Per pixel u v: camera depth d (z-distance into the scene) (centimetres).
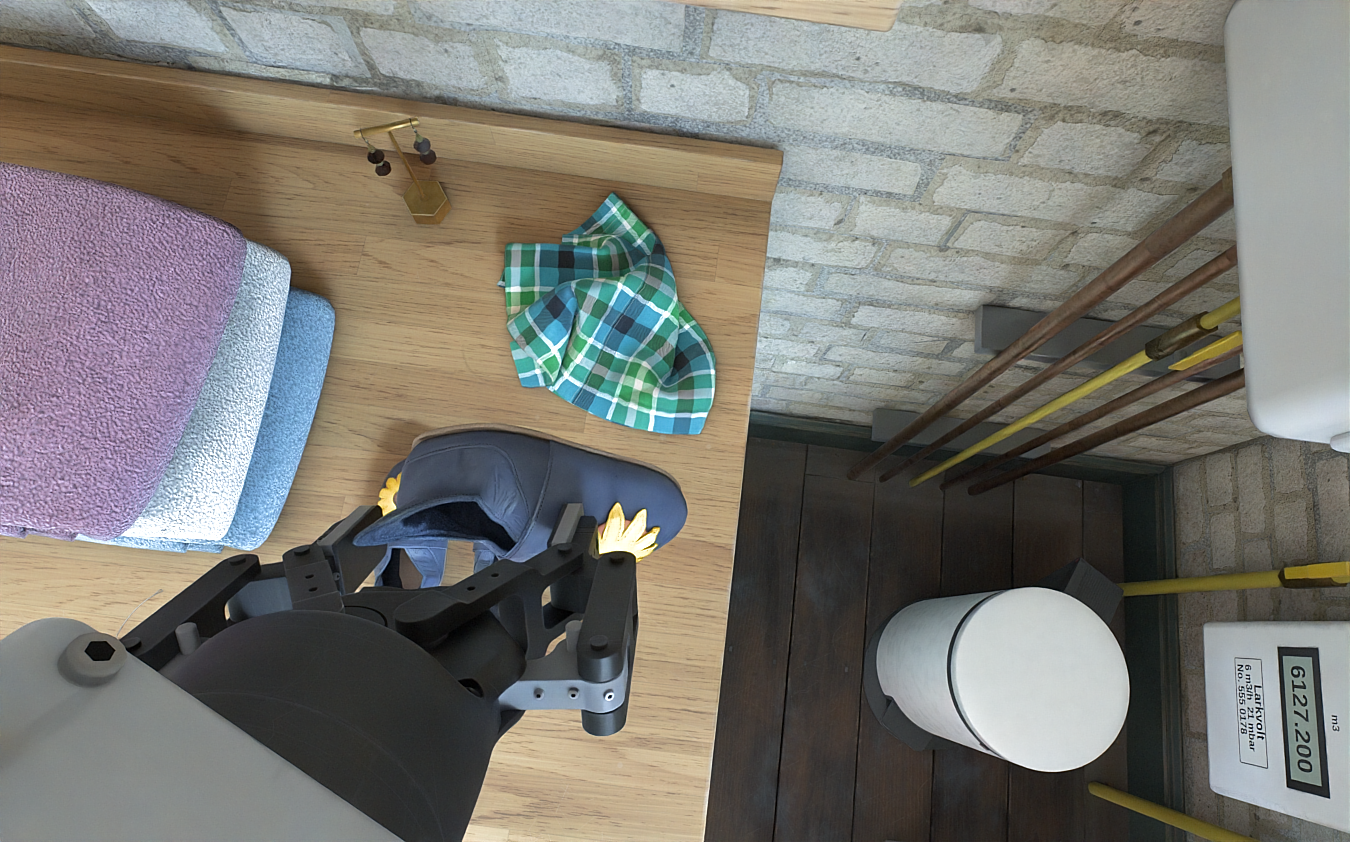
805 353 114.4
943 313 96.0
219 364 53.8
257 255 56.4
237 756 9.3
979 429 134.7
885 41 54.1
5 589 60.4
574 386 65.7
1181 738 135.5
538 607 23.2
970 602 118.8
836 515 157.3
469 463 27.7
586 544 26.2
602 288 63.7
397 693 15.5
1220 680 107.3
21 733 7.8
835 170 70.1
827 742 146.4
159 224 48.8
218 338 50.5
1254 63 43.6
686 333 67.8
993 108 59.9
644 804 58.7
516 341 65.5
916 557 155.9
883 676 144.7
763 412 148.3
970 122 61.6
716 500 64.7
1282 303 39.2
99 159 69.9
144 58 66.7
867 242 81.6
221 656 15.2
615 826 58.3
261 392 55.8
